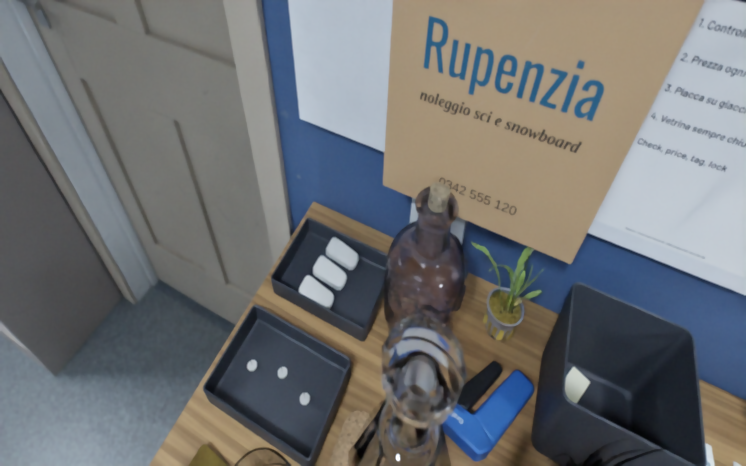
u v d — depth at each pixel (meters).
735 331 0.512
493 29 0.352
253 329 0.604
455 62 0.384
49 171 1.327
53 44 1.092
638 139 0.420
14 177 1.207
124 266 1.576
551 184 0.408
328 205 0.751
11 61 1.059
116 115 1.175
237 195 1.112
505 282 0.650
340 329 0.605
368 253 0.668
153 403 1.459
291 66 0.607
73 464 1.342
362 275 0.662
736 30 0.337
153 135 1.141
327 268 0.644
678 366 0.473
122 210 1.486
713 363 0.553
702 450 0.395
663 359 0.502
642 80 0.321
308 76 0.577
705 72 0.363
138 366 1.537
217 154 1.047
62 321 1.476
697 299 0.512
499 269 0.641
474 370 0.577
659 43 0.303
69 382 1.498
